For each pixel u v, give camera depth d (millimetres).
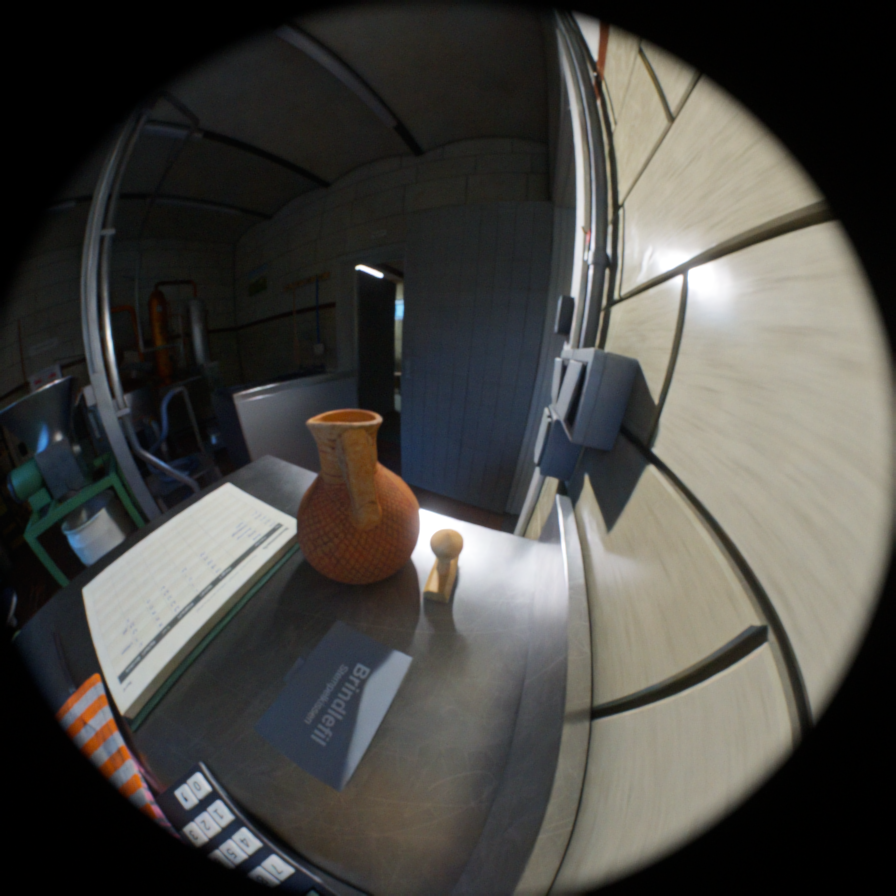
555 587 159
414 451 1747
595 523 166
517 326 1093
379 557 177
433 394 1484
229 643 123
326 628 164
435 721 105
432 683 133
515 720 103
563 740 53
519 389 1232
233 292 2576
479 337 1207
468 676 139
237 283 2493
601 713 64
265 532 235
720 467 53
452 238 1003
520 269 951
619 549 118
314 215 1703
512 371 1208
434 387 1460
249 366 3132
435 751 84
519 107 502
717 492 52
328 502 174
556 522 216
